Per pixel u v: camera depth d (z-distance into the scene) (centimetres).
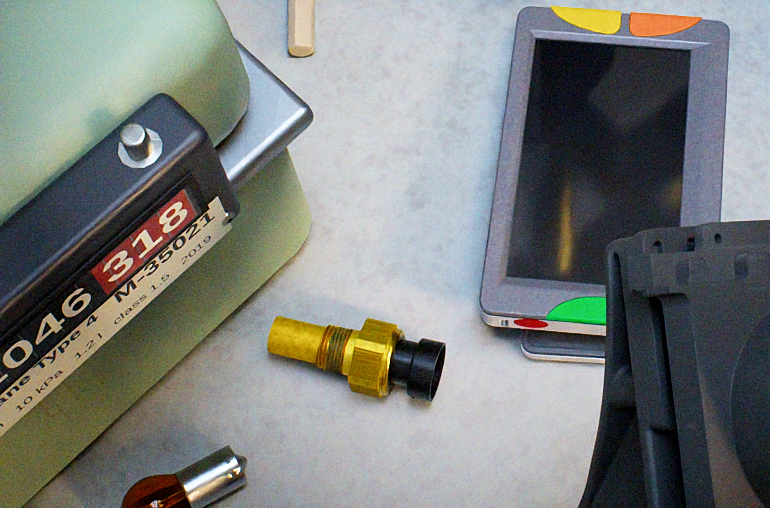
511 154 69.2
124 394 64.8
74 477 66.1
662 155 69.5
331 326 66.6
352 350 65.8
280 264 68.1
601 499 49.0
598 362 67.3
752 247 45.6
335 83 73.5
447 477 65.8
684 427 43.3
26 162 51.6
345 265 69.8
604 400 47.0
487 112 72.8
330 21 74.9
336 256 69.9
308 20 73.9
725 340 43.7
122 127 52.6
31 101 52.1
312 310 68.9
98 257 51.8
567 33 72.6
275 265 67.8
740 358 43.8
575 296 65.7
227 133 58.7
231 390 67.5
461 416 66.8
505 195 68.2
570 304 65.5
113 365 62.5
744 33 74.3
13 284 50.3
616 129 70.2
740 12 74.8
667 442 44.9
